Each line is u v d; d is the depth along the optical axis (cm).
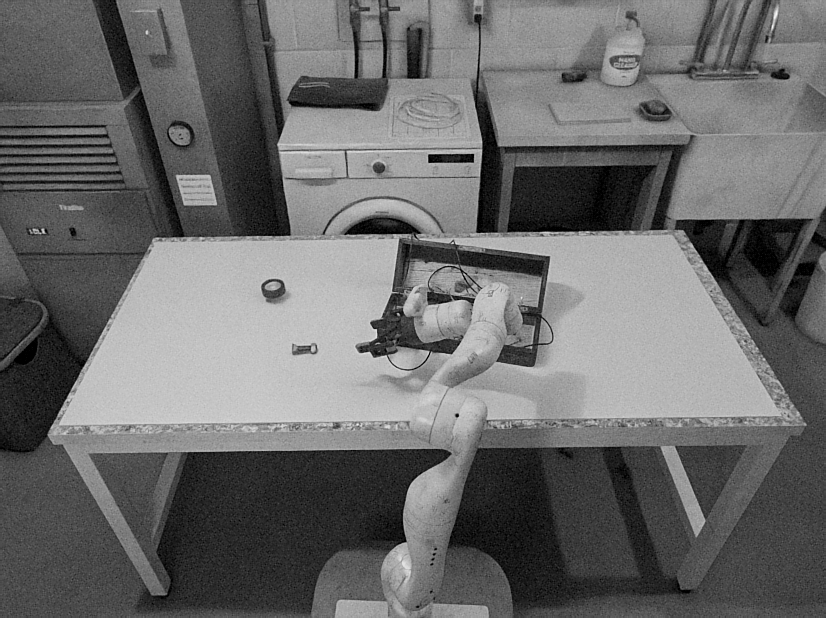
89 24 171.0
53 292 223.6
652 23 236.5
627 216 274.0
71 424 129.5
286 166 204.4
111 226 205.3
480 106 257.8
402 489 203.5
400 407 131.7
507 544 188.3
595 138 202.6
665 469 184.4
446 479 98.1
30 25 171.3
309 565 184.1
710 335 147.4
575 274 166.3
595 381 136.6
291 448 133.0
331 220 219.1
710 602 174.3
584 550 186.5
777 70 247.7
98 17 170.3
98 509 199.5
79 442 129.7
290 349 145.8
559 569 182.1
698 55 241.7
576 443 132.3
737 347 144.2
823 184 217.4
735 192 219.8
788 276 245.0
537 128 206.0
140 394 135.6
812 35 239.0
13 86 182.3
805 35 239.0
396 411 130.9
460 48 243.1
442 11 234.3
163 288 164.2
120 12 169.0
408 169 204.8
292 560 185.4
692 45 241.9
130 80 189.3
